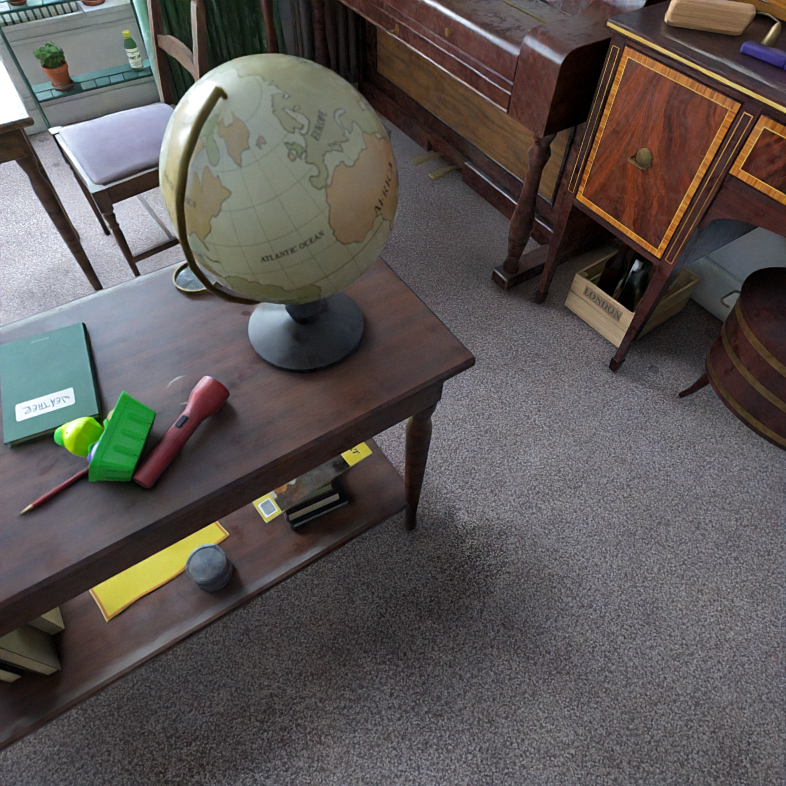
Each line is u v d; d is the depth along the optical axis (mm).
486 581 1419
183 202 591
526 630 1350
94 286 1842
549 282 1938
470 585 1412
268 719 1229
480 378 1810
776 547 1488
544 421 1715
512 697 1264
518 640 1336
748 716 1250
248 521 1316
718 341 1614
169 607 1196
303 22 2418
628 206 1490
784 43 1220
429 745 1206
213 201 585
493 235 2249
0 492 744
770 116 1113
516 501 1553
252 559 1262
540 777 1176
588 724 1235
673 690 1279
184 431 770
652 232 1461
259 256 614
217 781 1161
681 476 1610
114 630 1167
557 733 1224
